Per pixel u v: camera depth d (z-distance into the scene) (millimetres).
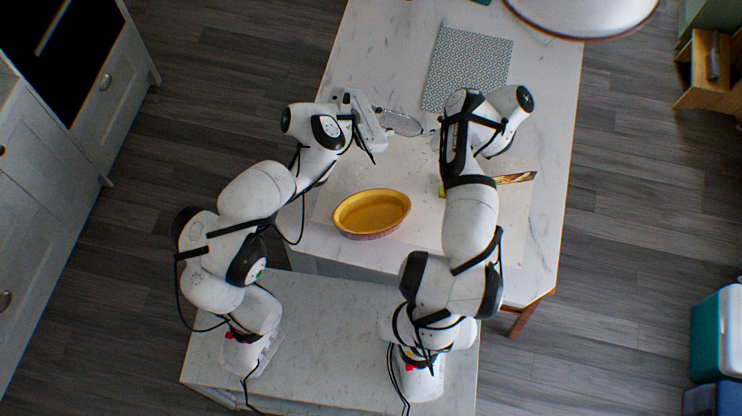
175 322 2697
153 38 3342
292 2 3464
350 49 2203
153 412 2540
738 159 3088
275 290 1918
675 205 2975
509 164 2018
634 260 2854
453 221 1200
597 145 3108
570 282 2804
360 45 2212
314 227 1914
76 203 2687
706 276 2827
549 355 2664
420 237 1905
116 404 2550
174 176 2995
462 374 1820
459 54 2193
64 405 2545
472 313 1214
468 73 2160
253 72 3260
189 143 3073
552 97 2132
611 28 729
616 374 2636
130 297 2740
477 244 1174
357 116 1612
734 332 2376
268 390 1792
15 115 2175
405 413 1772
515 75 2168
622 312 2750
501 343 2683
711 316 2545
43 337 2660
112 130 2847
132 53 2869
